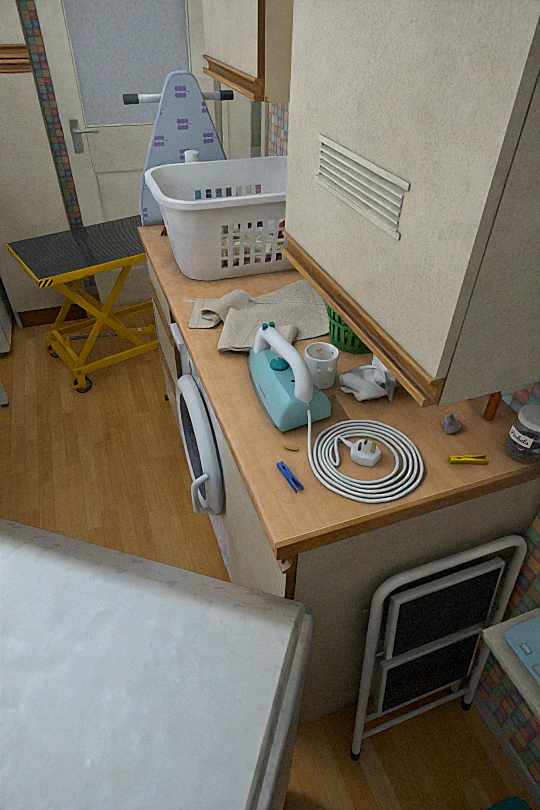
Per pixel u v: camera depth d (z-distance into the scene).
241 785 0.509
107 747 0.531
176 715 0.556
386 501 0.879
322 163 0.857
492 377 0.726
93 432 2.294
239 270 1.513
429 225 0.630
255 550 1.084
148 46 2.413
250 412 1.055
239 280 1.515
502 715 1.353
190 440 1.748
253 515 1.026
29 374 2.615
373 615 1.006
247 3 1.172
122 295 3.127
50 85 2.554
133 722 0.550
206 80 2.561
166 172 1.549
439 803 1.282
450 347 0.657
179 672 0.590
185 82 1.582
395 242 0.706
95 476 2.093
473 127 0.530
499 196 0.537
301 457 0.959
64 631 0.624
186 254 1.446
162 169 1.537
